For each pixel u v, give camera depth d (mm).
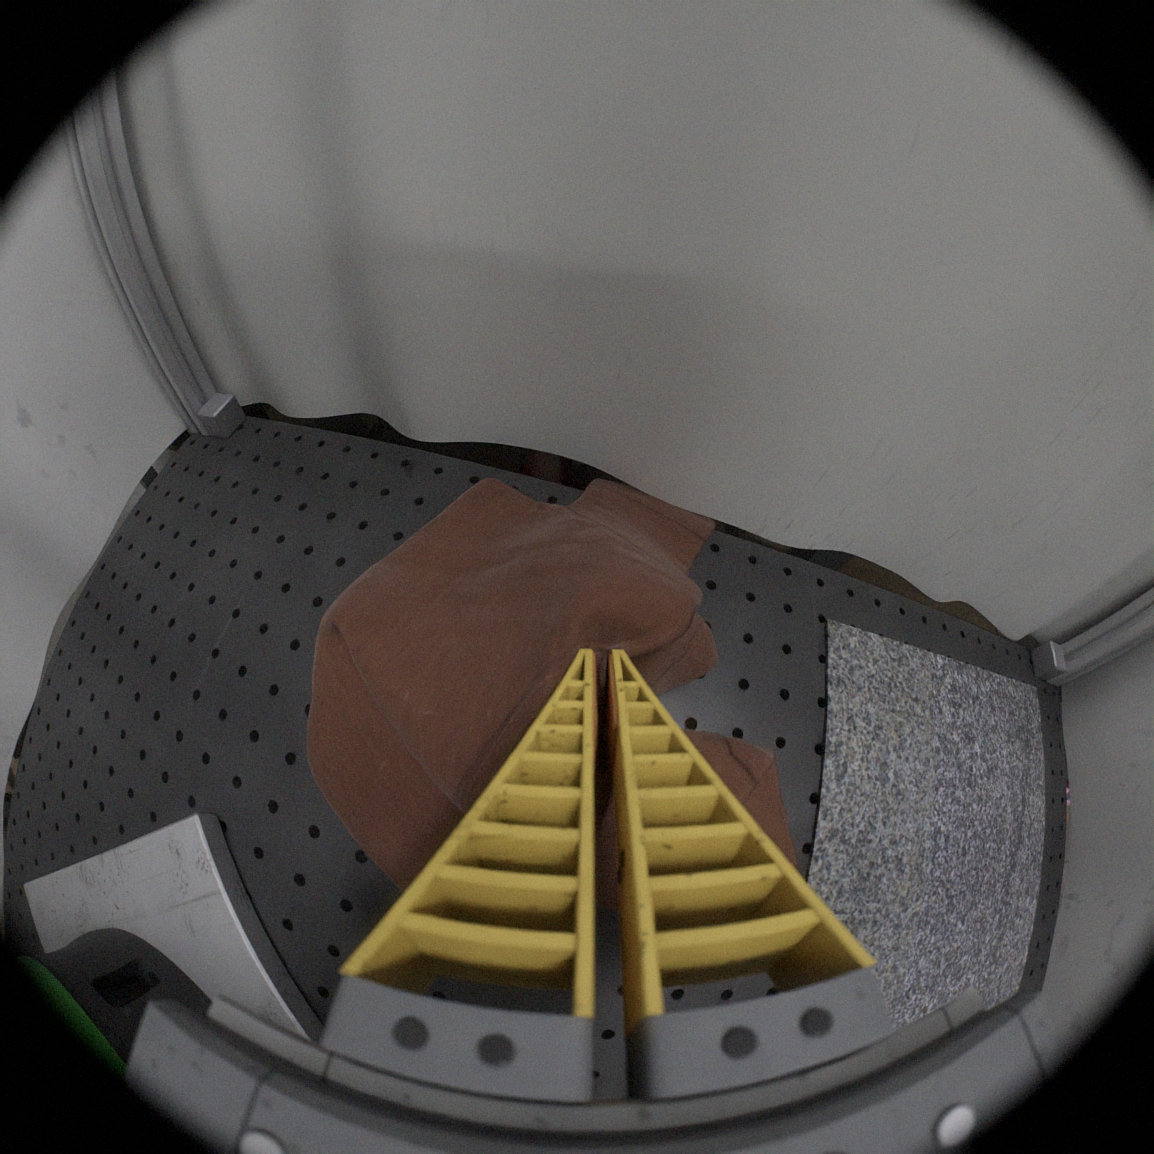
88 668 132
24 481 90
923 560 223
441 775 123
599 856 136
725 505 232
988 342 100
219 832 116
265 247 138
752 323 139
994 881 127
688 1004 110
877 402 145
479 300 170
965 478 163
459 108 87
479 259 151
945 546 204
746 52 51
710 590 218
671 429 202
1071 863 118
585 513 204
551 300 166
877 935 121
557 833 61
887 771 169
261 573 192
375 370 214
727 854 62
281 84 60
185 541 190
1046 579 178
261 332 186
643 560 153
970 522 181
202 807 122
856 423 158
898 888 134
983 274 78
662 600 133
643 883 51
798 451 184
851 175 75
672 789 71
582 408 218
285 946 99
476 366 205
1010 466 140
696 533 231
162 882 83
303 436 245
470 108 87
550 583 146
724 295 134
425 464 240
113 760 114
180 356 184
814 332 132
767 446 189
